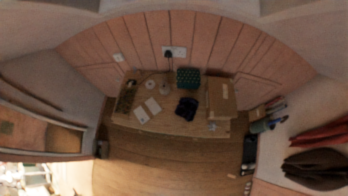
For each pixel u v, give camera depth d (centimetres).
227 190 96.3
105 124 143.1
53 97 56.3
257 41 36.8
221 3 20.6
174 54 61.2
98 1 21.0
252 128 119.5
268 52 39.4
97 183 102.7
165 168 118.1
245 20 27.8
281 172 50.4
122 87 75.1
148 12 35.4
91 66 76.7
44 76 41.6
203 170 114.0
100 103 144.0
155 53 63.3
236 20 31.3
